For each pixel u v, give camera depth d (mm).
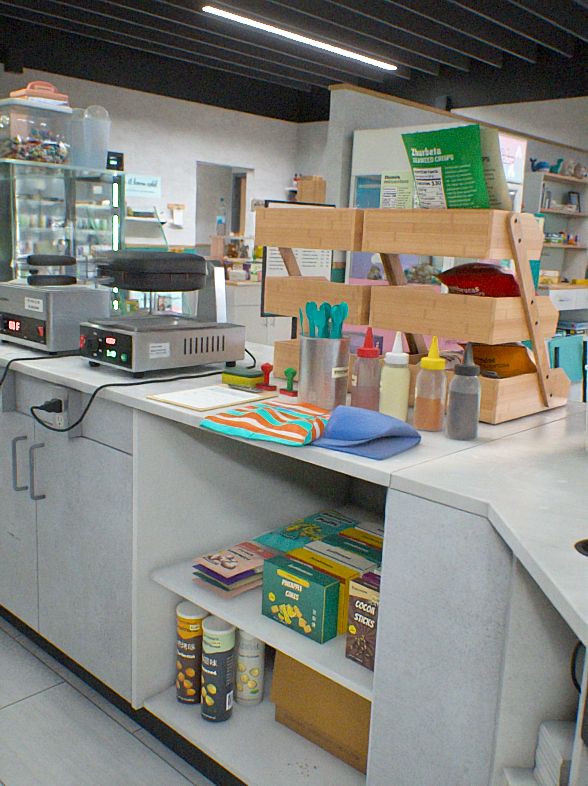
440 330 1525
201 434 1802
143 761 1771
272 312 1845
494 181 1411
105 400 1741
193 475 1805
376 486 2198
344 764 1616
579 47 7887
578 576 828
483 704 1112
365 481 2224
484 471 1200
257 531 2000
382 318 1623
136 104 8744
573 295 6950
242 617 1563
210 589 1662
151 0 7022
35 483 2022
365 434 1291
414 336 1782
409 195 1530
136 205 8968
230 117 9763
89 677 2046
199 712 1770
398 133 4774
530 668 1076
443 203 1448
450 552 1112
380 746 1249
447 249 1448
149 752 1803
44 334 2078
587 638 724
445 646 1137
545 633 1066
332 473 2191
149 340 1818
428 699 1170
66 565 1953
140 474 1691
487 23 7415
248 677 1785
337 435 1329
